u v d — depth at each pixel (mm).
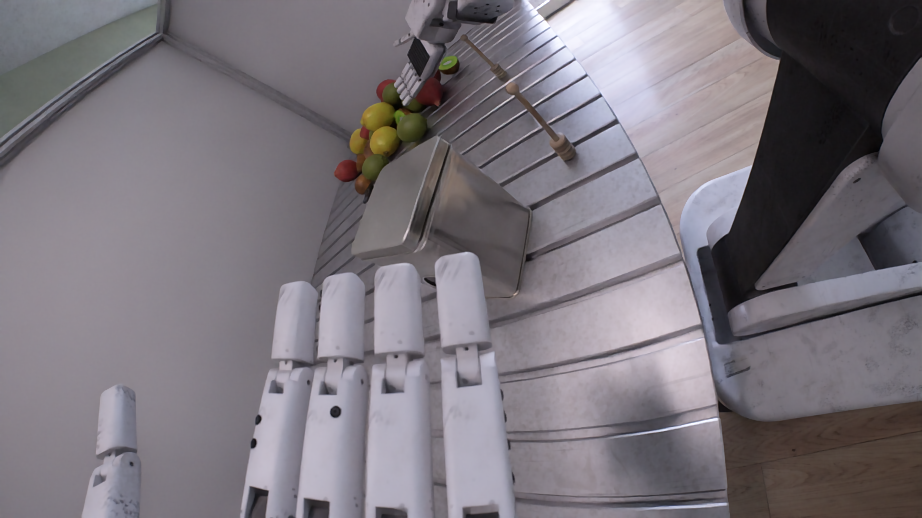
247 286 679
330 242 824
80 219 357
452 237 235
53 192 312
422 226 215
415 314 87
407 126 577
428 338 369
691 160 863
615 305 214
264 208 781
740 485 433
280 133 887
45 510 173
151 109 526
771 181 190
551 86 367
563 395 216
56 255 306
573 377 217
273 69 799
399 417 67
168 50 574
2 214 228
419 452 61
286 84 866
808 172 132
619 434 175
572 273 254
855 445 279
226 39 650
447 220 233
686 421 148
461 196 244
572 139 307
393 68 869
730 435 512
